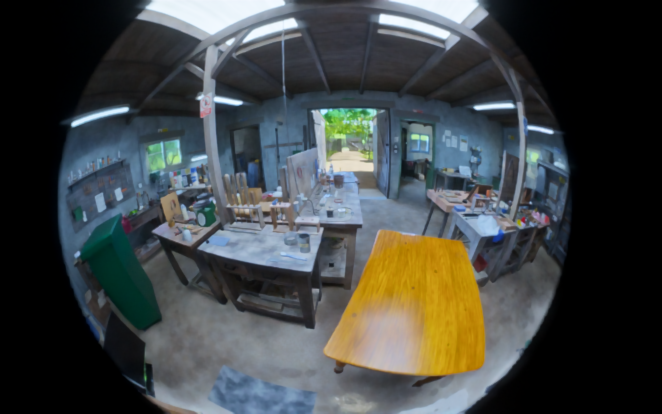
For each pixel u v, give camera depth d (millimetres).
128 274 685
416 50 1214
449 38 646
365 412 367
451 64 1174
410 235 1220
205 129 1128
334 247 2059
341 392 591
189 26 500
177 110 2606
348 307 701
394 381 583
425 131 5521
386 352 432
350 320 627
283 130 3937
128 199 1703
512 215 821
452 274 730
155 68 789
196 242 1129
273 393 574
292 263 922
